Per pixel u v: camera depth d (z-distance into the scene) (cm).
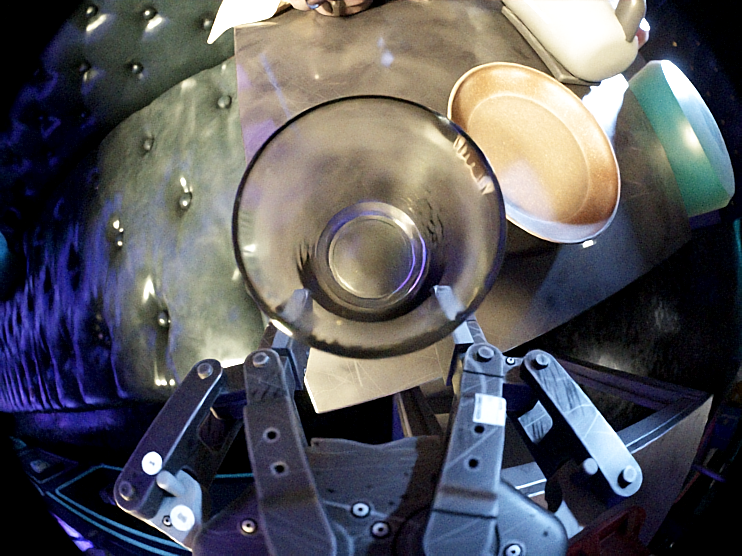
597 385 44.2
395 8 19.4
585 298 17.5
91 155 38.3
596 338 79.1
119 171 37.7
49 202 36.8
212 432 7.5
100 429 72.2
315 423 76.1
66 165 38.8
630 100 19.4
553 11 12.5
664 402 25.4
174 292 36.4
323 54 18.7
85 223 36.9
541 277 17.6
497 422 5.6
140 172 37.7
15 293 34.4
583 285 17.6
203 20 32.0
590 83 18.2
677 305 80.6
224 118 39.0
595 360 78.5
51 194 37.0
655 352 78.9
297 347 9.7
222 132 38.3
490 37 19.3
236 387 7.7
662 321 79.9
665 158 18.9
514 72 16.8
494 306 17.4
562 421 5.9
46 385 33.1
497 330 17.3
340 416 76.4
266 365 7.9
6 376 31.0
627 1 6.7
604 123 18.8
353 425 76.2
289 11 19.3
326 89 18.4
